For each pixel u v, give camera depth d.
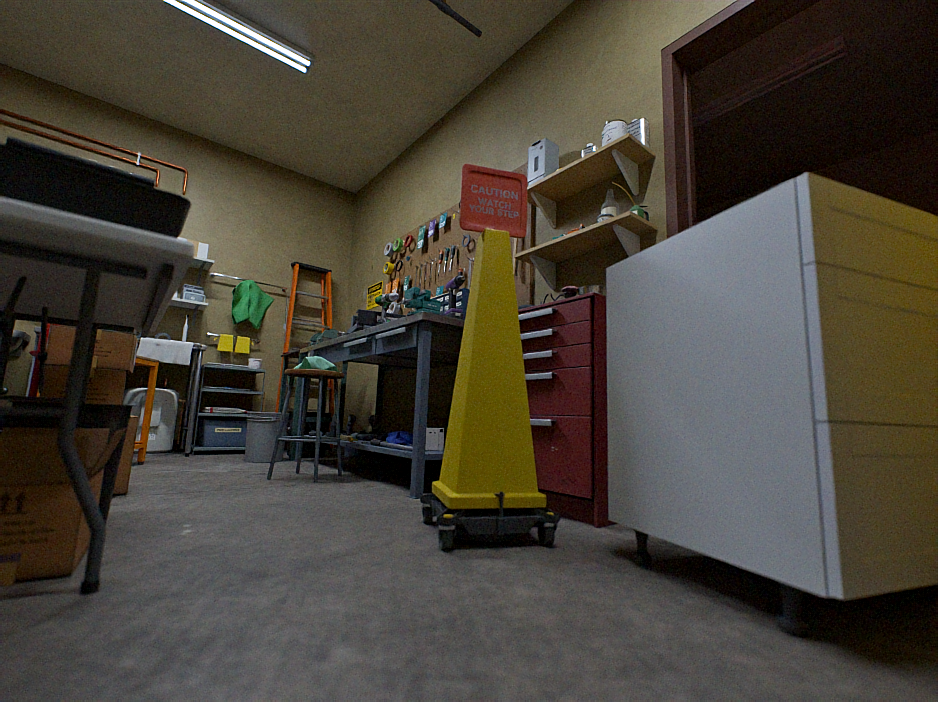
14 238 0.850
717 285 0.999
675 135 2.028
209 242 4.067
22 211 0.784
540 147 2.474
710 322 1.008
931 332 0.927
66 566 0.957
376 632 0.766
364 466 3.192
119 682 0.602
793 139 3.840
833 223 0.852
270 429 3.234
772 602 0.962
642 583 1.048
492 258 1.514
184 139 4.016
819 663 0.717
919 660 0.738
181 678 0.616
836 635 0.817
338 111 3.692
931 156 3.666
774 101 3.402
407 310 3.725
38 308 1.476
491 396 1.398
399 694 0.598
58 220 0.814
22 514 0.927
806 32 2.802
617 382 1.295
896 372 0.864
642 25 2.235
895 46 2.880
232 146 4.238
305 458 3.596
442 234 3.437
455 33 2.902
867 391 0.821
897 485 0.820
